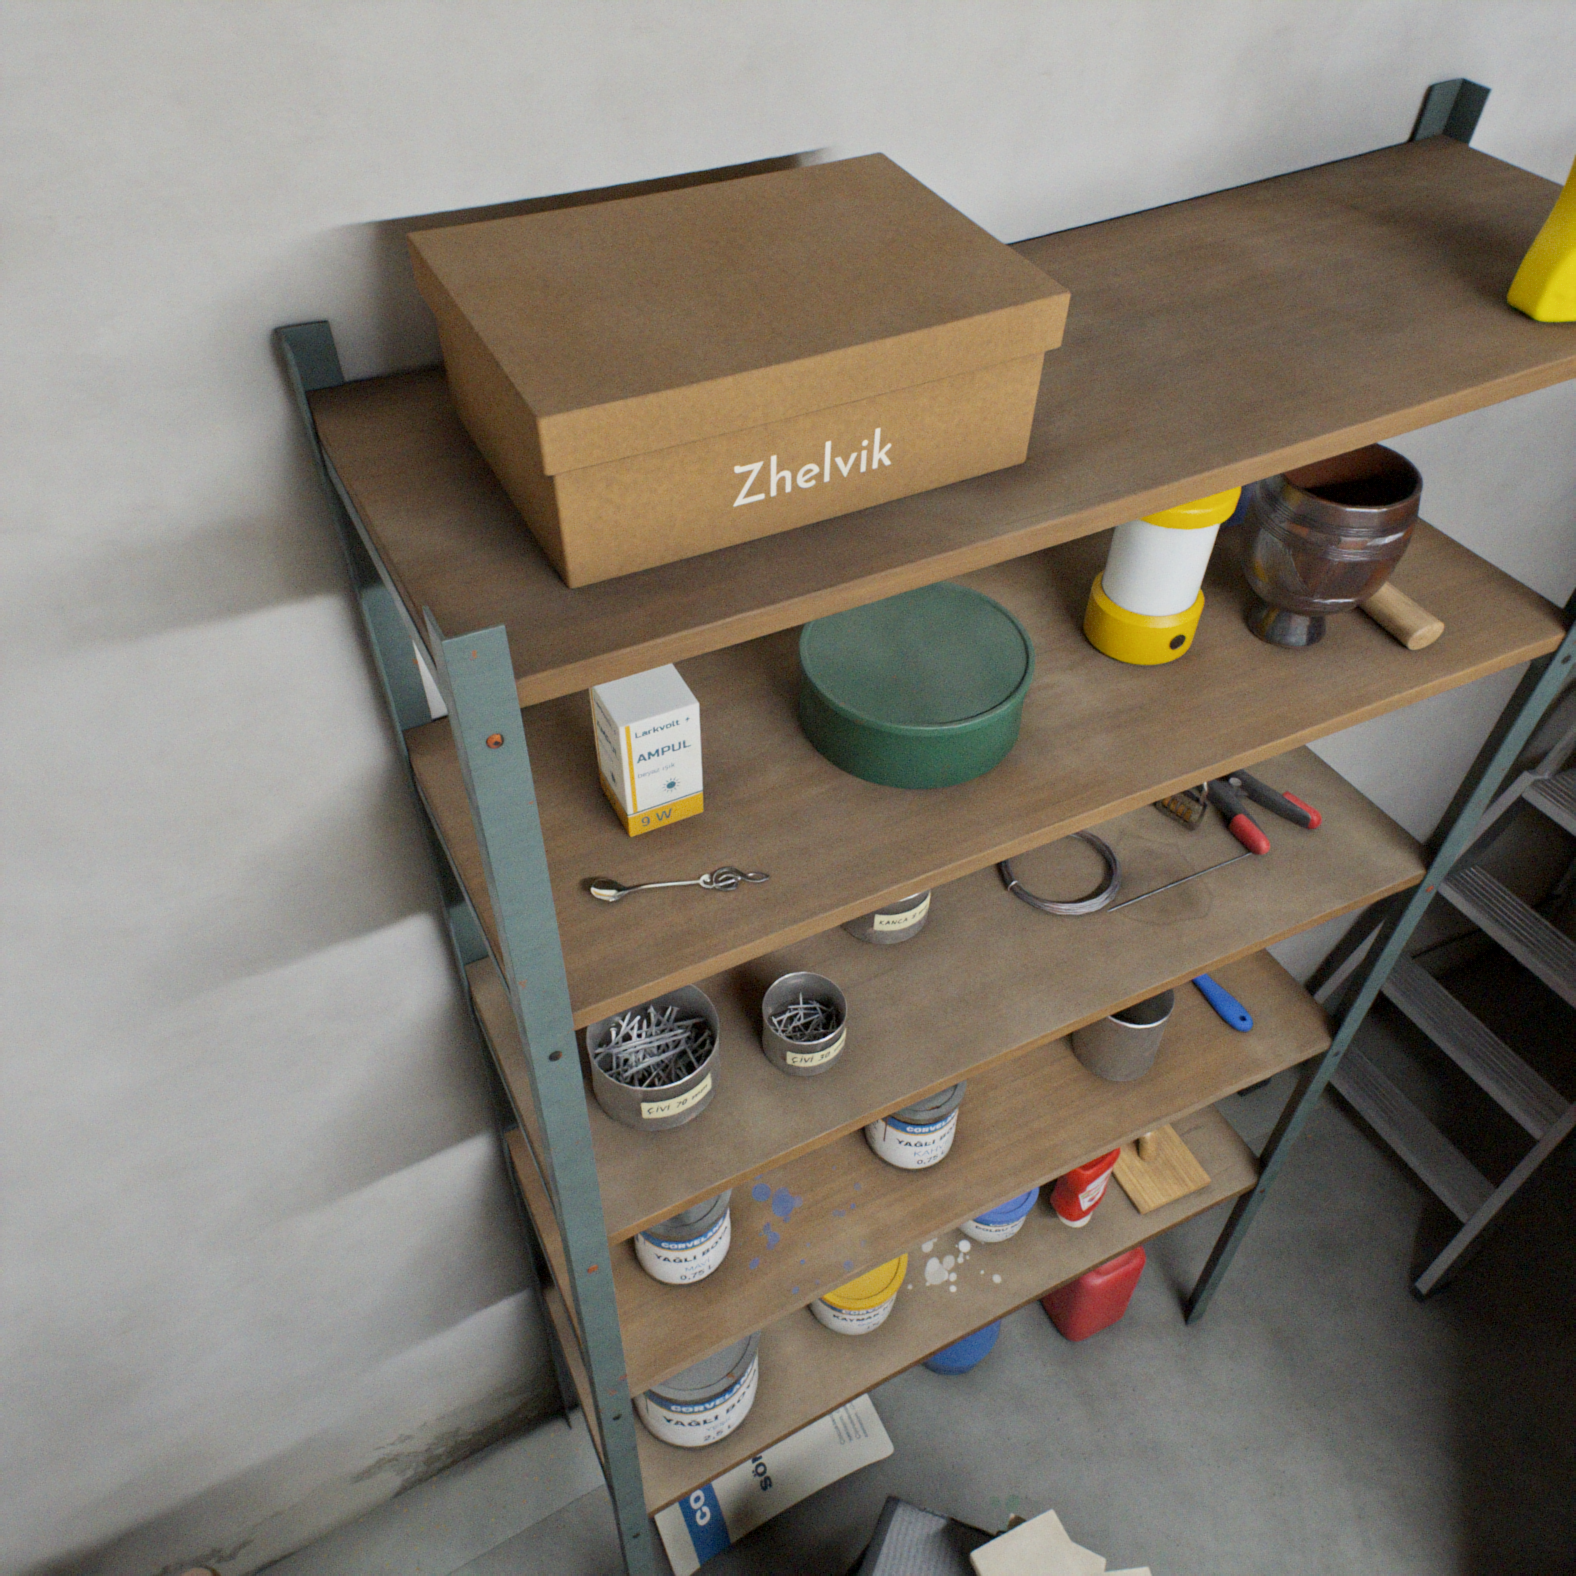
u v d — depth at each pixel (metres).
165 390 0.850
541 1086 0.928
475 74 0.816
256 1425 1.722
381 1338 1.733
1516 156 1.285
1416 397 0.899
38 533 0.873
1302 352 0.942
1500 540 1.732
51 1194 1.277
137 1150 1.291
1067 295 0.762
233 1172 1.379
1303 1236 2.364
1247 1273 2.313
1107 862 1.434
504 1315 1.852
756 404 0.709
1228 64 1.065
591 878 0.983
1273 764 1.548
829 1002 1.267
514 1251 1.753
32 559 0.882
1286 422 0.878
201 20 0.743
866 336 0.724
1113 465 0.841
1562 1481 2.121
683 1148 1.182
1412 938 2.554
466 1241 1.680
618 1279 1.429
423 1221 1.604
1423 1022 2.218
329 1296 1.612
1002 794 1.054
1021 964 1.334
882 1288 1.684
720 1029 1.270
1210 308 0.988
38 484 0.854
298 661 1.016
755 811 1.035
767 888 0.979
